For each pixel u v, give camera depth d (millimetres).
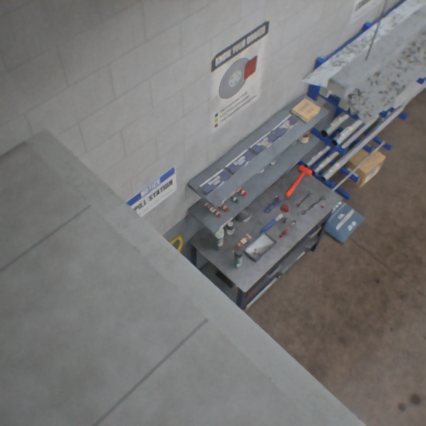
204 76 2678
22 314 1620
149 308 1642
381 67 1679
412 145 5647
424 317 4529
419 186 5335
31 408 1465
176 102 2637
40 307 1635
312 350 4338
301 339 4389
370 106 1622
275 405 1486
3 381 1505
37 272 1703
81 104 2128
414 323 4495
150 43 2207
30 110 1944
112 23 1975
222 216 3526
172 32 2269
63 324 1606
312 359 4295
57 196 1875
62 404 1473
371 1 3661
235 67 2848
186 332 1601
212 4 2354
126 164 2653
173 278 1703
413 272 4774
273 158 3414
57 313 1625
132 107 2393
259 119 3513
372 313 4537
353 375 4230
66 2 1760
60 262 1726
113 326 1606
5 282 1680
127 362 1545
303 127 3576
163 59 2341
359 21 3731
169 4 2143
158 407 1475
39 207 1846
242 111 3250
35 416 1453
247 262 3826
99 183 1912
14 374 1517
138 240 1781
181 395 1495
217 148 3316
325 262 4809
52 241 1770
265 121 3608
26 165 1951
